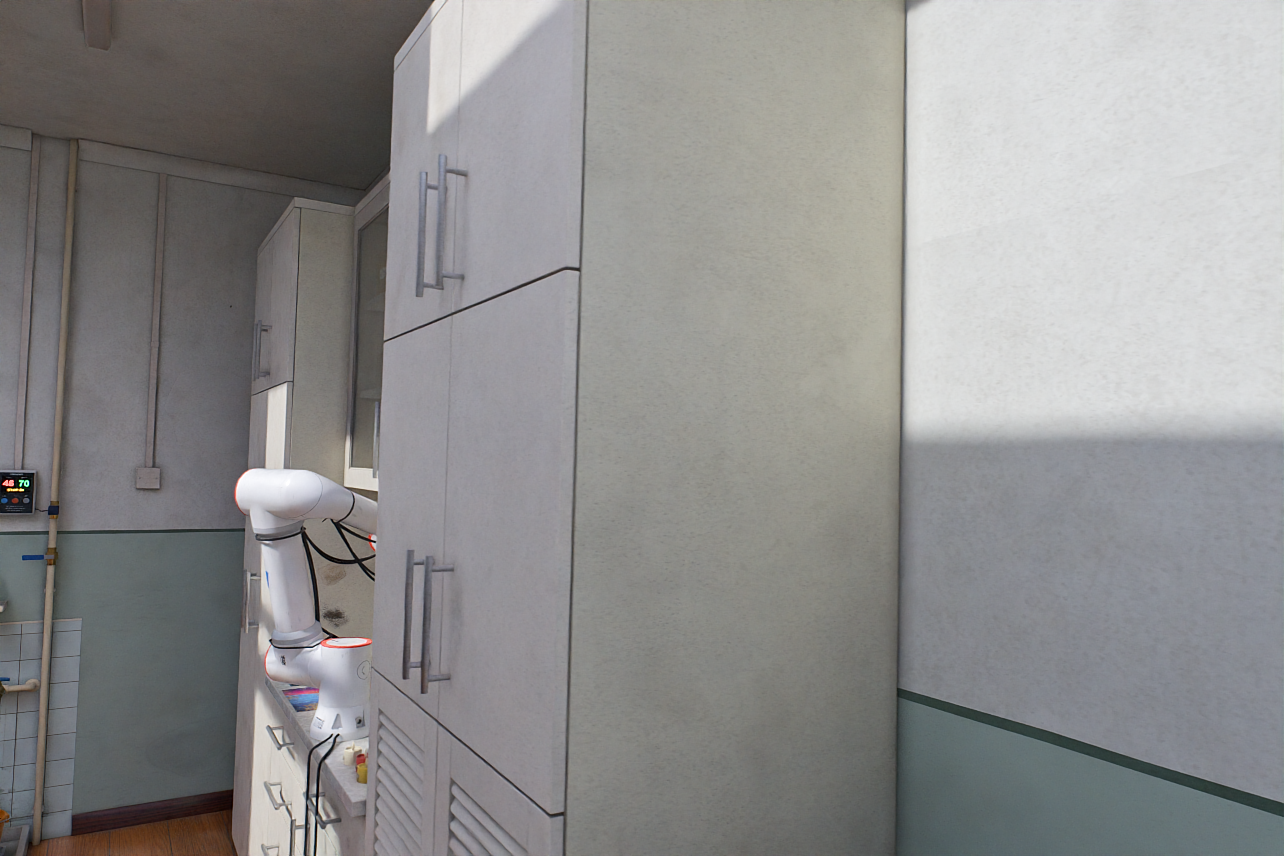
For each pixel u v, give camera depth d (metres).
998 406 1.149
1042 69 1.116
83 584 3.437
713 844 1.091
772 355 1.162
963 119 1.218
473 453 1.238
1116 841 0.991
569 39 1.025
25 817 3.320
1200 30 0.952
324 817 1.940
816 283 1.206
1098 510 1.027
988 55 1.187
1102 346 1.031
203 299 3.686
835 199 1.229
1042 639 1.080
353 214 2.745
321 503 1.958
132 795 3.506
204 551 3.664
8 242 3.339
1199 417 0.935
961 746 1.175
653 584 1.055
